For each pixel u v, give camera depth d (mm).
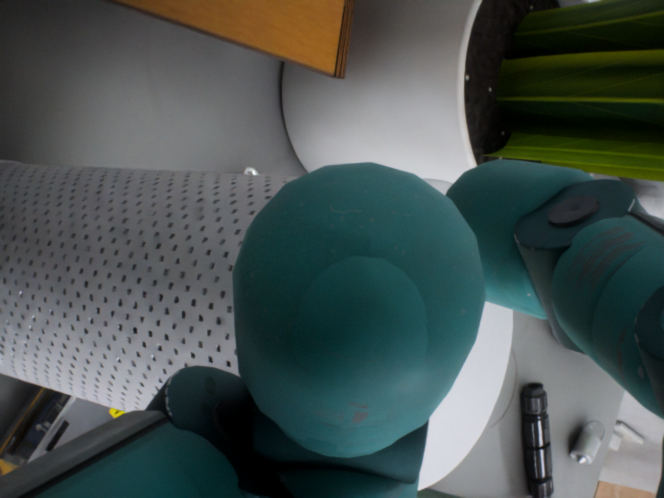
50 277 295
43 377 319
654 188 808
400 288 86
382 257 86
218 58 477
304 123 494
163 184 292
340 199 89
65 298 290
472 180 161
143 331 268
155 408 109
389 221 88
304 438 102
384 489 110
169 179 295
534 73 449
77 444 97
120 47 438
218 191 275
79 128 427
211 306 267
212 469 102
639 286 122
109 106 436
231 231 257
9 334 314
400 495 111
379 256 86
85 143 429
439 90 432
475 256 92
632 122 422
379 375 87
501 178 157
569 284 134
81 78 425
